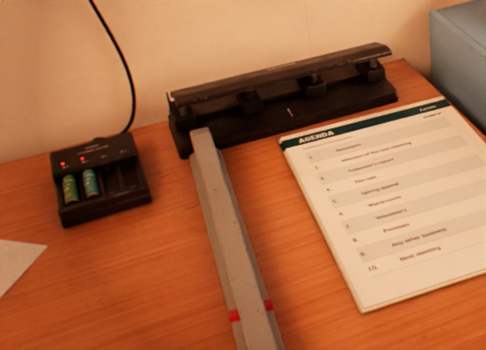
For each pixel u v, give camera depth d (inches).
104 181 34.00
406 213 31.60
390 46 43.75
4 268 30.39
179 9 37.84
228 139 36.52
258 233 31.30
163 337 26.93
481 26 40.83
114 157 34.44
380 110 38.77
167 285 29.08
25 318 28.09
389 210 31.82
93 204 32.20
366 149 35.65
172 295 28.62
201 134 34.80
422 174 33.79
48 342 27.06
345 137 36.59
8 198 34.28
